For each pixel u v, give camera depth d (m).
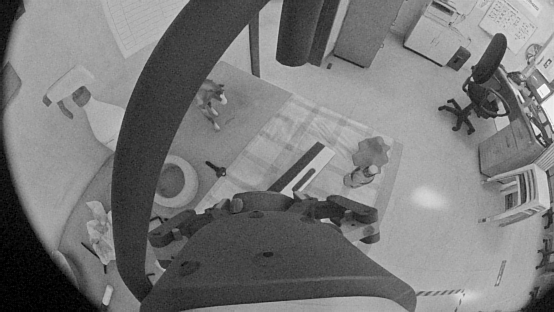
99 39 0.154
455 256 0.702
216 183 0.283
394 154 0.397
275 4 2.955
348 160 0.369
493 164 1.110
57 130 0.096
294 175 0.248
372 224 0.083
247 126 0.381
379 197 0.321
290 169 0.254
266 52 1.859
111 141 0.180
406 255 0.753
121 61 0.223
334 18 1.378
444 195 1.083
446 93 2.036
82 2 0.083
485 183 1.182
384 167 0.369
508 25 1.682
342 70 1.873
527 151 0.792
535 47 1.498
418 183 1.141
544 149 0.624
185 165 0.269
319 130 0.408
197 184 0.268
